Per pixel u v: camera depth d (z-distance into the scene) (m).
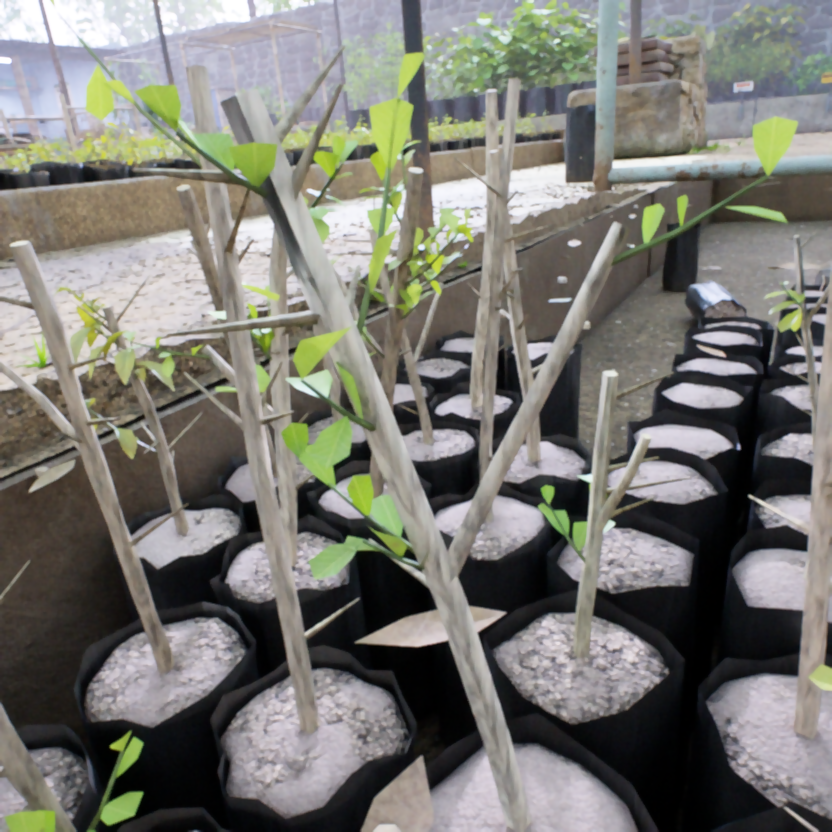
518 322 0.455
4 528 0.393
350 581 0.392
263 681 0.311
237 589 0.381
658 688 0.285
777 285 1.790
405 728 0.286
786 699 0.285
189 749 0.302
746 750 0.264
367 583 0.451
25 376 0.589
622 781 0.247
